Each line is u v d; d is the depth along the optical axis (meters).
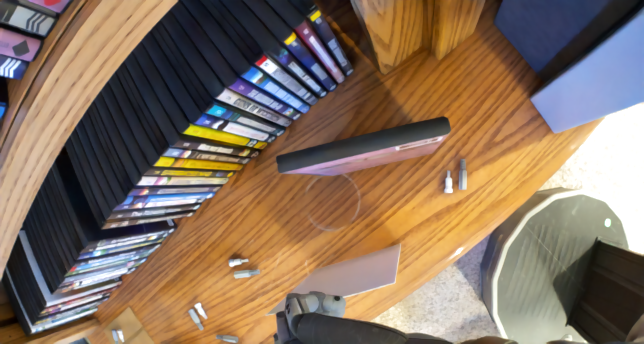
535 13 0.298
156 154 0.313
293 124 0.480
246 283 0.495
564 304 0.787
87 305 0.507
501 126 0.413
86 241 0.341
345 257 0.461
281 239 0.482
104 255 0.403
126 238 0.410
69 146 0.351
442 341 0.132
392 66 0.437
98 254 0.385
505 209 0.411
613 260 0.649
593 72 0.225
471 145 0.423
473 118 0.423
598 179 0.972
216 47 0.303
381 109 0.452
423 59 0.439
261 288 0.489
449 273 1.111
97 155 0.336
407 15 0.322
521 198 0.407
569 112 0.315
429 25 0.360
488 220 0.417
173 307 0.528
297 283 0.476
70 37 0.117
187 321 0.522
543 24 0.299
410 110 0.443
